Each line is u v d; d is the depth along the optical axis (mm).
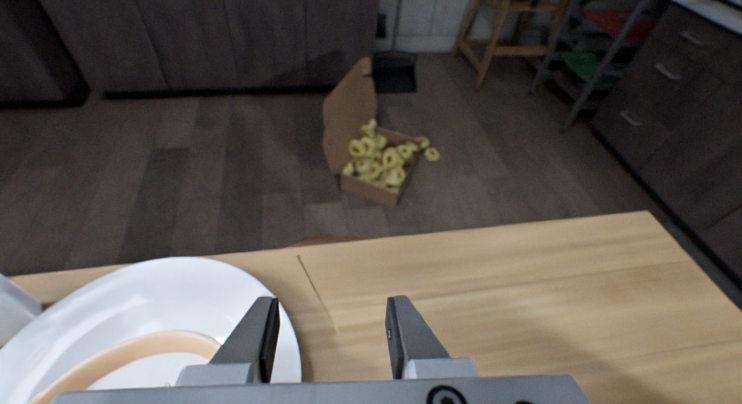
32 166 1656
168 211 1551
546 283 402
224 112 2034
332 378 320
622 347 360
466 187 1795
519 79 2561
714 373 352
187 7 1674
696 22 1517
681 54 1584
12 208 1498
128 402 68
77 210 1516
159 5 1648
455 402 71
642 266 428
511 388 75
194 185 1660
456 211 1685
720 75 1448
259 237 1502
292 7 1756
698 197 1555
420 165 1873
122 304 321
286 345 306
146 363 253
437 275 398
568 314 379
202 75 1931
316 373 321
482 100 2335
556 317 376
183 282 339
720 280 1550
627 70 1828
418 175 1823
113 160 1722
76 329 304
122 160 1727
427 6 2460
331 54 1974
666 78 1645
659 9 2114
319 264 395
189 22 1723
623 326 375
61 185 1597
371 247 415
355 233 1556
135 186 1627
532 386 75
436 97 2311
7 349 287
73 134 1817
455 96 2339
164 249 1427
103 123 1891
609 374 342
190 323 327
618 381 338
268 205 1618
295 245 728
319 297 369
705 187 1526
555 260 424
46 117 1885
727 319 392
